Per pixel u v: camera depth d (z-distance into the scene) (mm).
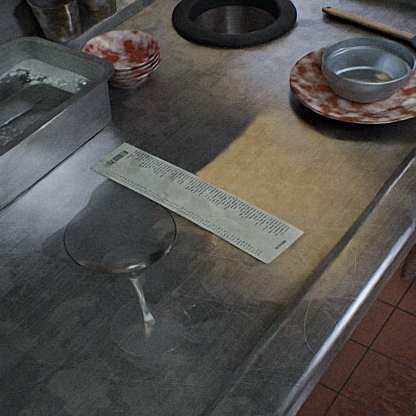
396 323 1539
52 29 954
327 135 827
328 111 827
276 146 817
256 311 645
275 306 648
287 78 917
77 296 668
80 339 632
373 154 798
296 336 602
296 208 740
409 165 755
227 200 752
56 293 672
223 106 879
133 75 874
